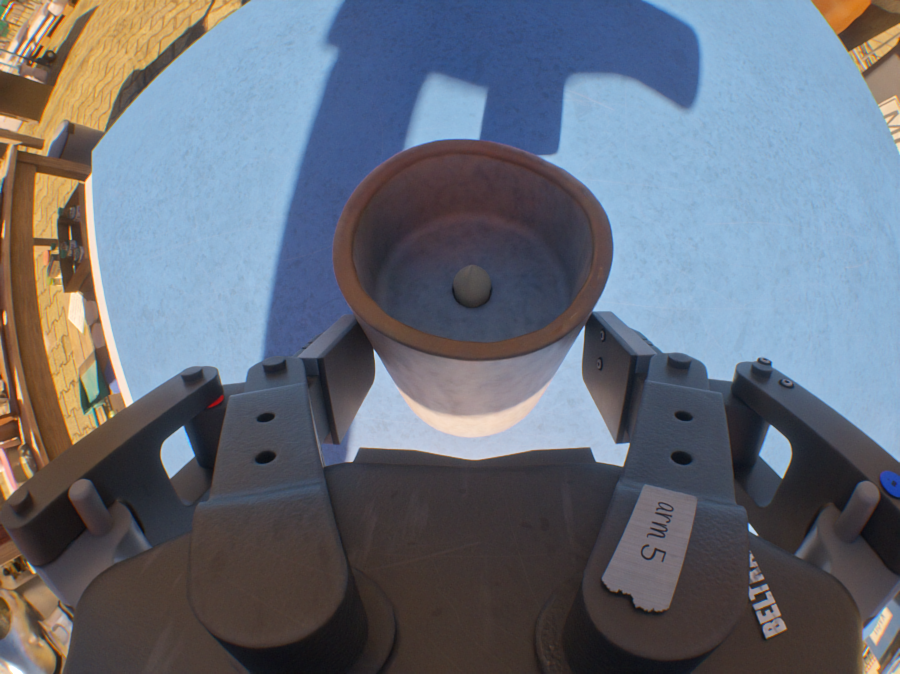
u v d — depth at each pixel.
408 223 0.135
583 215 0.103
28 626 0.723
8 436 0.501
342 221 0.104
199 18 1.123
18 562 1.503
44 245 1.006
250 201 0.368
